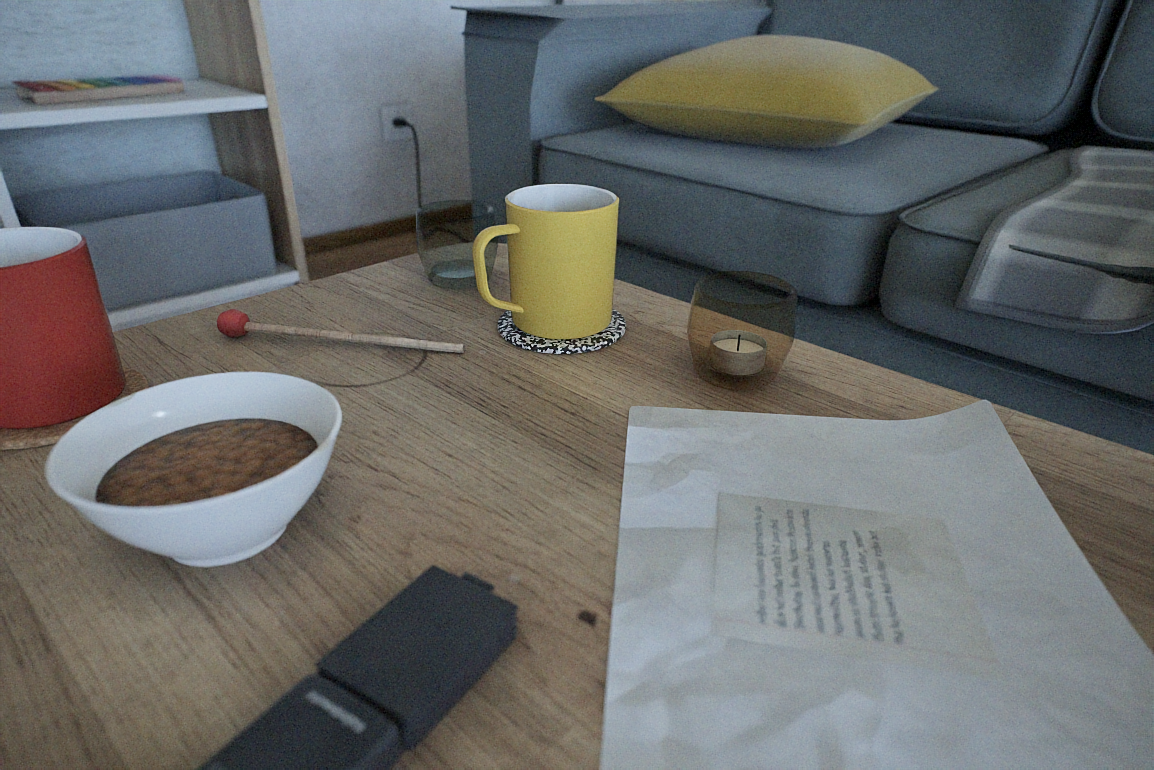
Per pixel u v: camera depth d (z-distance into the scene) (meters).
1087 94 1.221
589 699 0.292
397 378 0.520
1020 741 0.279
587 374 0.528
